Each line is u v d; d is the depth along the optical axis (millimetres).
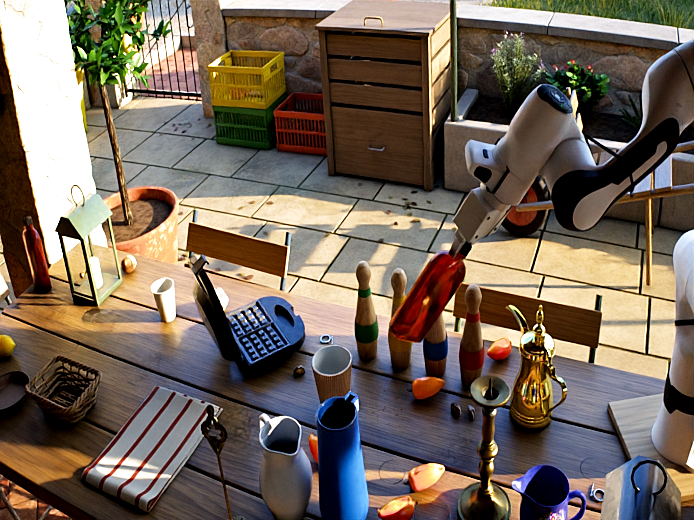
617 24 4202
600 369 1716
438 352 1707
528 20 4326
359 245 3906
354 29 4112
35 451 1625
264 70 4836
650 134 1107
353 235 3997
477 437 1578
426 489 1473
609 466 1465
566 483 1290
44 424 1702
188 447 1606
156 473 1549
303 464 1382
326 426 1351
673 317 3167
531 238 3827
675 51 1134
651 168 1130
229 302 2082
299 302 2055
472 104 4470
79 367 1774
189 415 1697
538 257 3671
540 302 1830
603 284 3431
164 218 3362
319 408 1315
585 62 4227
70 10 6009
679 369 1369
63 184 2681
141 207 3478
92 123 5903
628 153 1115
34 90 2465
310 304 2043
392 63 4128
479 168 1198
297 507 1380
